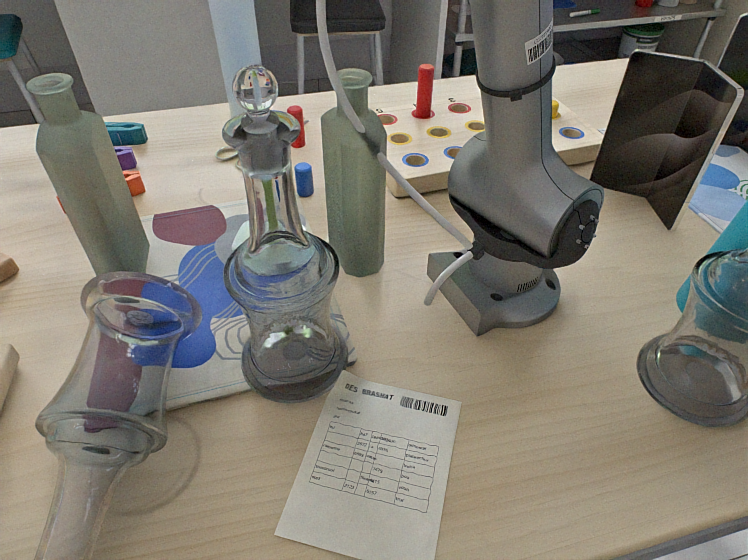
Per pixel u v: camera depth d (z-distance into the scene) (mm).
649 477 366
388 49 2425
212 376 421
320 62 2382
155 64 1683
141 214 580
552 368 433
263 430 391
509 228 415
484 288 462
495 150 373
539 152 367
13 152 673
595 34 2651
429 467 369
